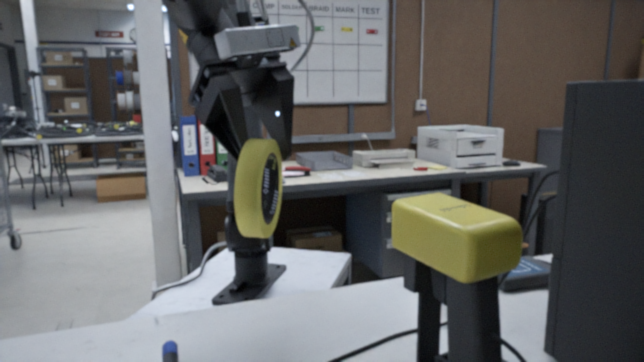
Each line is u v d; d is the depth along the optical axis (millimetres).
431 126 3113
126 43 10583
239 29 457
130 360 484
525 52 3445
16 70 9874
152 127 2628
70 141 4788
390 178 2396
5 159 8725
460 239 353
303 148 3013
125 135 4947
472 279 353
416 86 3200
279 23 2811
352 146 3112
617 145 386
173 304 803
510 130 3525
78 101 7341
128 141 5000
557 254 454
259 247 834
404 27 3095
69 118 7669
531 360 475
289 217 3065
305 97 2945
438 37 3190
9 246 3682
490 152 2853
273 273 910
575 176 427
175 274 2818
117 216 4551
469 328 376
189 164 2527
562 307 453
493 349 380
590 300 422
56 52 7124
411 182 2493
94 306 2618
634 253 378
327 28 2913
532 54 3468
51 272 3129
